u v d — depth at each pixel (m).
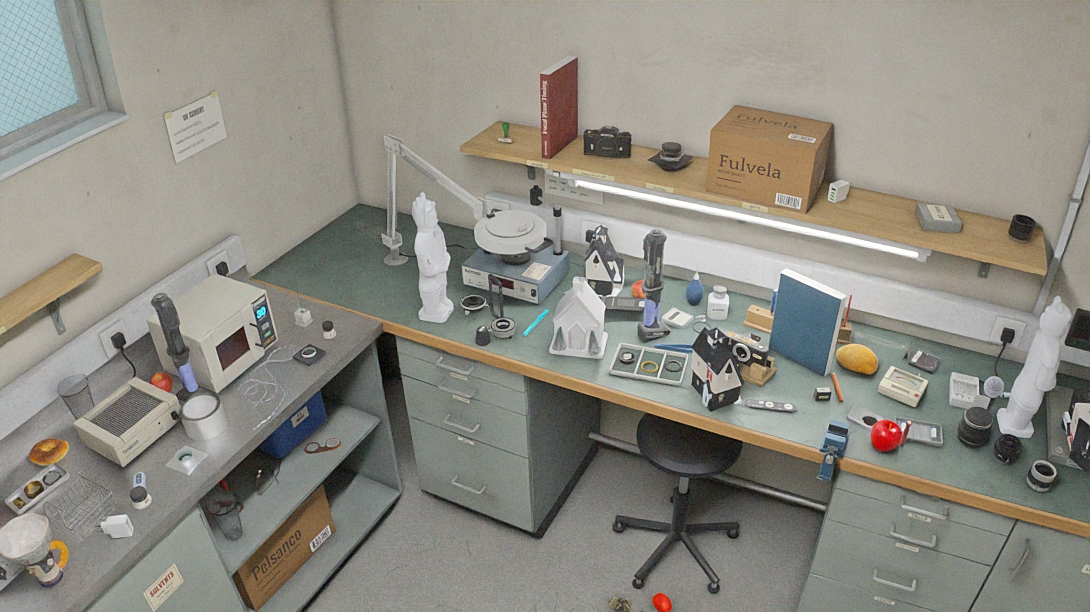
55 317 1.952
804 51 2.047
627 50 2.273
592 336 2.209
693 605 2.525
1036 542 1.781
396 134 2.821
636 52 2.264
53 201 1.878
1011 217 2.008
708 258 2.456
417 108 2.720
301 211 2.790
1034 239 1.924
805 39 2.029
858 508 1.980
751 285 2.490
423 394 2.531
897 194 2.128
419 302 2.492
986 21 1.795
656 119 2.346
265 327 2.239
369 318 2.421
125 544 1.669
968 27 1.823
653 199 2.284
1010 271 2.081
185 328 2.056
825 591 2.187
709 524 2.707
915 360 2.196
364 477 2.874
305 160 2.744
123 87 1.991
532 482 2.545
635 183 2.211
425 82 2.648
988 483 1.806
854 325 2.365
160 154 2.166
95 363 2.063
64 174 1.890
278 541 2.389
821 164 2.081
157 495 1.799
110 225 2.064
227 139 2.389
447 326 2.383
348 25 2.667
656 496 2.932
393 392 3.444
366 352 2.485
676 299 2.494
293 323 2.401
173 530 1.804
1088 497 1.744
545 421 2.517
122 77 1.980
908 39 1.907
